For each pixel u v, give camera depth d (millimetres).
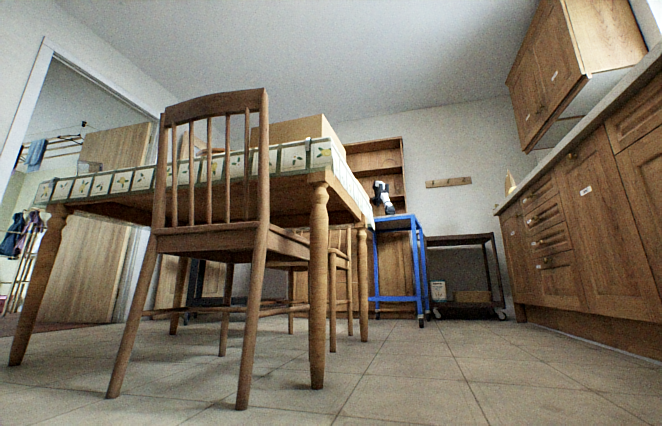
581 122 1083
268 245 783
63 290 2560
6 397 712
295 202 1453
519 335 1534
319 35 2388
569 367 924
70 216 2806
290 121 1004
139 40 2426
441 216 2978
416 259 1985
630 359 1031
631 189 923
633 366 940
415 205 3083
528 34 2120
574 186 1232
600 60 1559
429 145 3228
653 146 831
